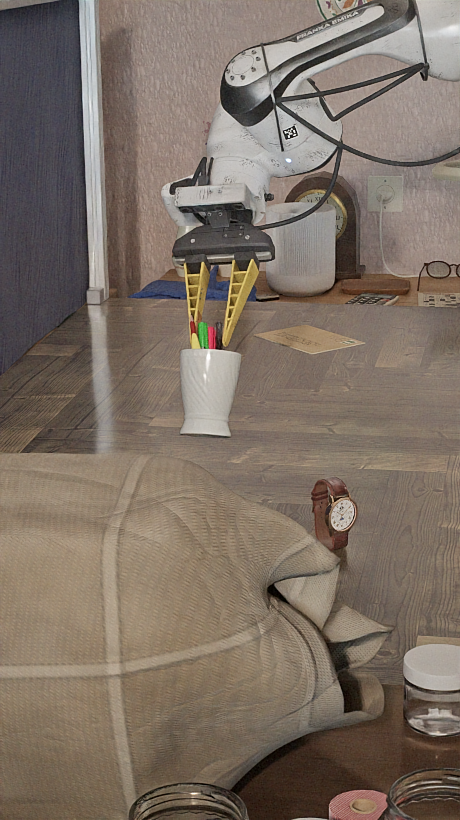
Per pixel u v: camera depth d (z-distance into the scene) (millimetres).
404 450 2164
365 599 1692
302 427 2269
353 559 1798
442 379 2494
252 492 2014
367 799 1061
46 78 2740
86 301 3317
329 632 1068
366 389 2447
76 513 930
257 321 2872
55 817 974
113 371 2566
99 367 2590
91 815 970
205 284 1988
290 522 997
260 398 2409
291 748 1167
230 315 1948
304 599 1041
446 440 2203
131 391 2455
